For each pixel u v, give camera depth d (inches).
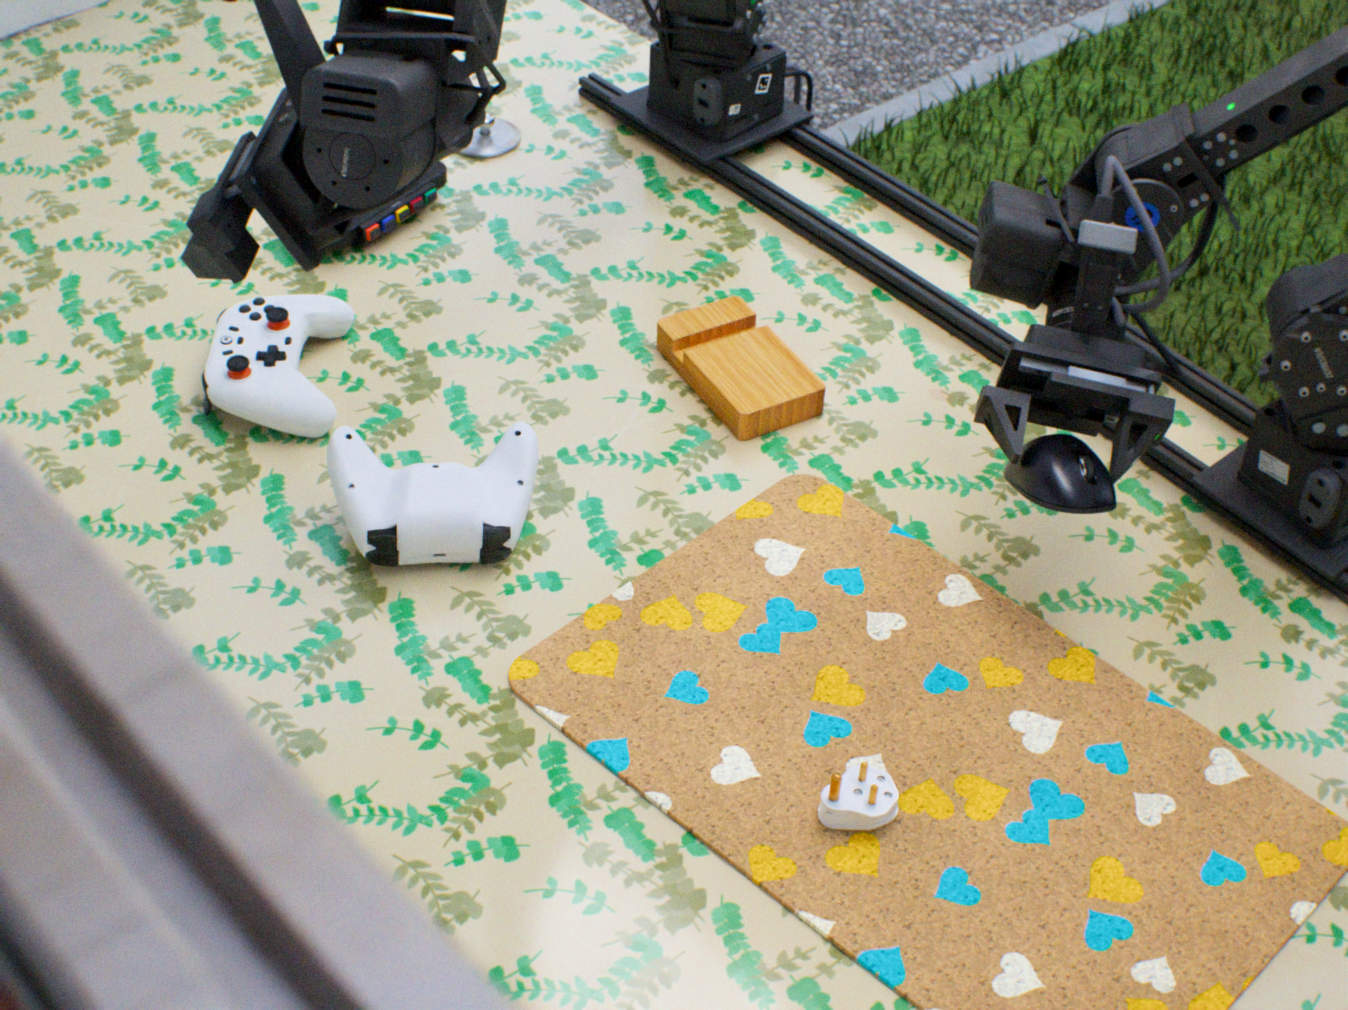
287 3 40.52
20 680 10.13
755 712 51.03
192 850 9.28
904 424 60.19
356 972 8.46
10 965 9.57
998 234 51.33
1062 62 145.91
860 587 54.59
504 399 60.50
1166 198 49.17
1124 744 50.48
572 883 46.95
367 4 40.54
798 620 53.57
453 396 60.55
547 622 53.46
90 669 9.74
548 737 50.40
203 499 56.72
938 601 54.26
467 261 65.93
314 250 42.36
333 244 65.06
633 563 55.27
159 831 9.43
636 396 60.79
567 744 50.24
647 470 58.23
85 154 70.76
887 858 47.56
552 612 53.75
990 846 47.90
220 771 9.28
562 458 58.52
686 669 52.10
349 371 61.34
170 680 9.70
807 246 67.19
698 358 60.59
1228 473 57.39
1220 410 60.79
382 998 8.36
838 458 58.90
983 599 54.37
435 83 39.53
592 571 54.99
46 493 10.73
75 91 74.28
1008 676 52.21
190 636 52.61
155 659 9.81
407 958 8.52
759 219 68.33
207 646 52.36
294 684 51.45
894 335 63.56
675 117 71.06
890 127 137.43
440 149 40.46
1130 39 147.58
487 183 69.57
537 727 50.64
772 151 71.75
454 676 51.87
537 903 46.47
